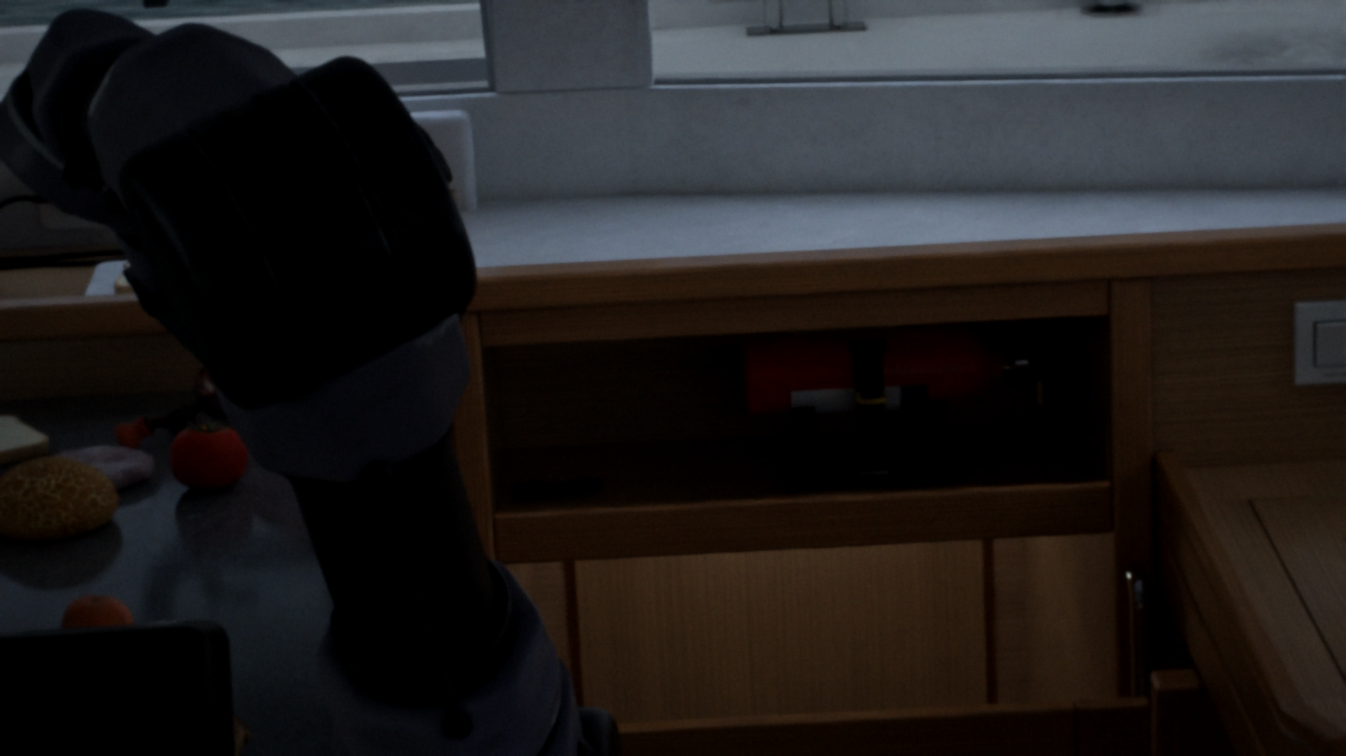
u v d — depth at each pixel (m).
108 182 1.483
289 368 1.333
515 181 3.797
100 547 2.979
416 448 1.404
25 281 3.634
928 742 3.283
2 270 3.679
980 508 3.480
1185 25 4.632
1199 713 3.269
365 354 1.358
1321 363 3.440
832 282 3.402
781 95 3.745
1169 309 3.432
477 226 3.699
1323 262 3.404
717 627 4.463
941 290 3.417
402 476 1.422
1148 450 3.459
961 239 3.551
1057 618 4.094
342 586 1.486
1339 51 4.430
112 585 2.887
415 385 1.381
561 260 3.549
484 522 3.470
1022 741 3.285
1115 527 3.483
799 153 3.760
